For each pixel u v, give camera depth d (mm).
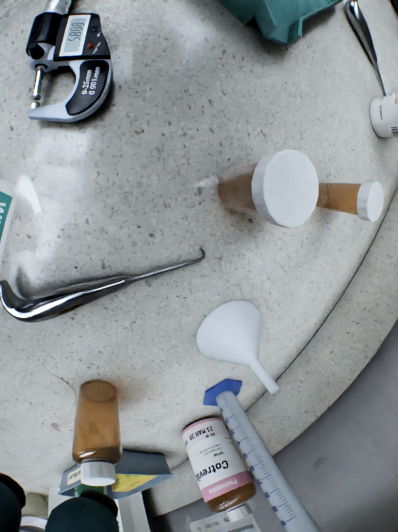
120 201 127
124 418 216
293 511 99
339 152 176
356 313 250
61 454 210
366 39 107
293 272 216
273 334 247
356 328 241
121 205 128
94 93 79
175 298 173
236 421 205
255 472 149
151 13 69
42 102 78
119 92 95
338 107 152
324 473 176
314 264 225
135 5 62
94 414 138
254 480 242
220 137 132
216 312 190
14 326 125
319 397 236
